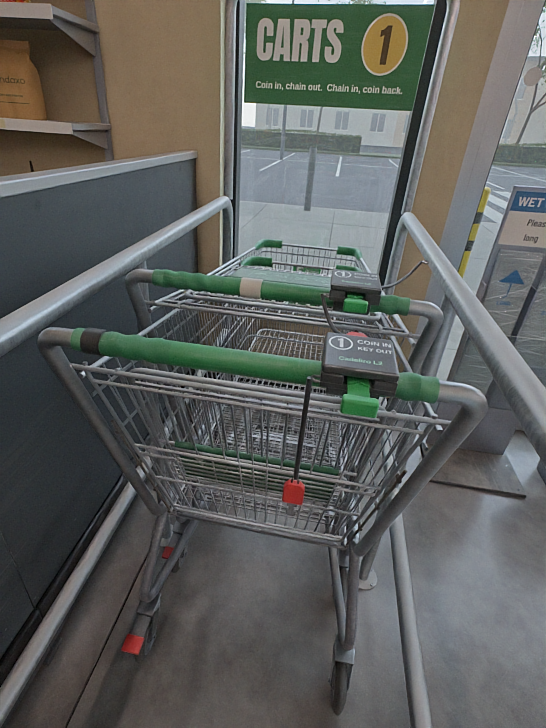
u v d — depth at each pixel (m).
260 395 0.541
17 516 0.862
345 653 0.974
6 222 0.725
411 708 0.668
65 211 0.879
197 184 1.667
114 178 1.053
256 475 0.784
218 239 1.765
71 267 0.928
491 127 1.419
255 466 0.712
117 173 1.049
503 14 1.248
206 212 1.277
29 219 0.778
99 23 1.459
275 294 0.683
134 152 1.652
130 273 0.726
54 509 0.993
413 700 0.673
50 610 0.764
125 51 1.485
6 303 0.751
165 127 1.584
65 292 0.644
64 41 1.508
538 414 0.423
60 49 1.523
